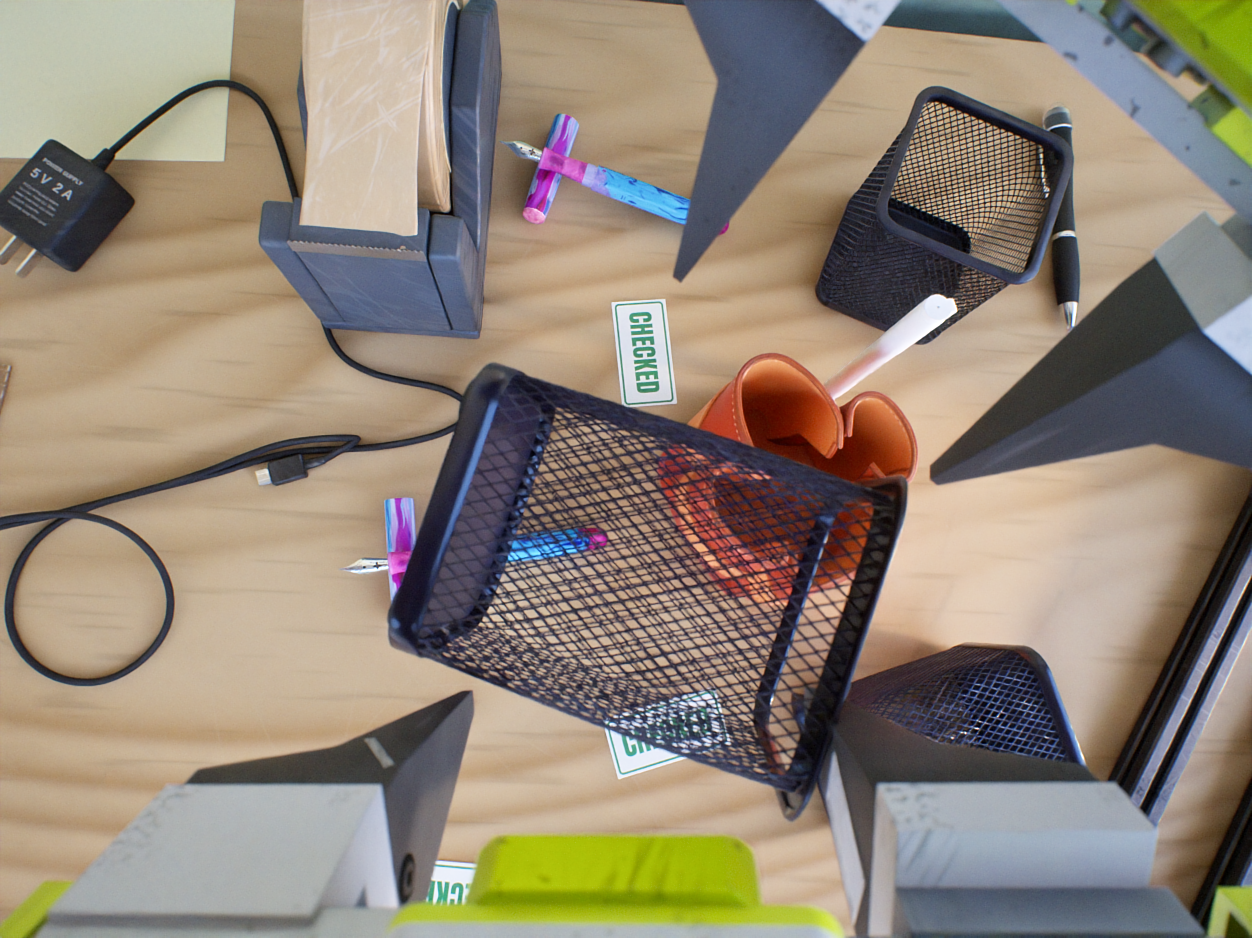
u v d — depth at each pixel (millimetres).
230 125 428
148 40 432
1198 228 151
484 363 418
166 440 398
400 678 389
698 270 436
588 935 86
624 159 443
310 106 309
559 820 384
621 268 433
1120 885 114
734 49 132
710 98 454
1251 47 99
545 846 97
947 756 137
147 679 379
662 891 89
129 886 109
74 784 369
